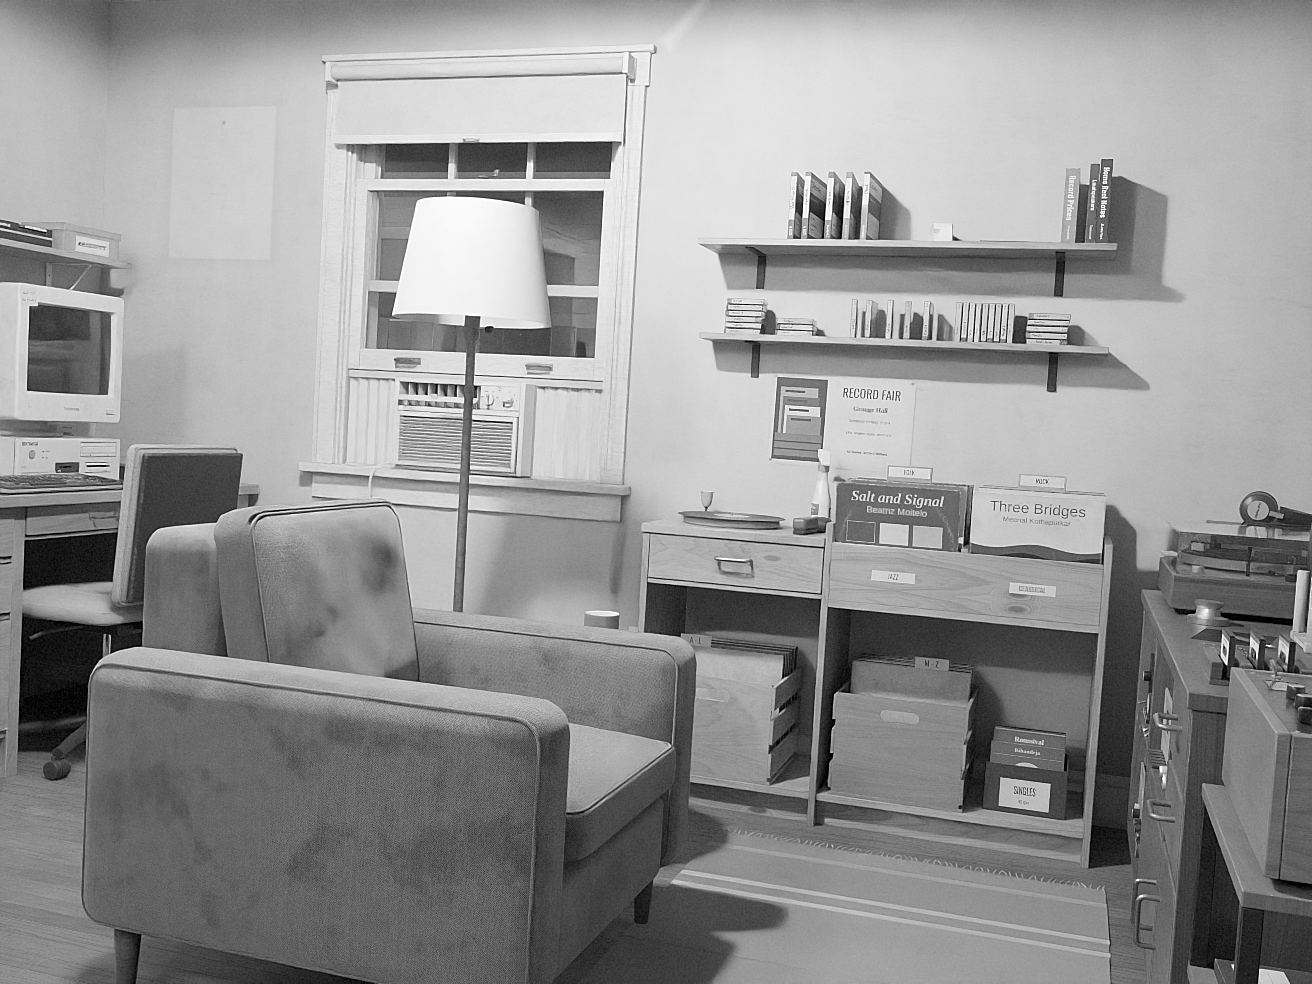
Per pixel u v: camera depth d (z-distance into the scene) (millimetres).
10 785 3383
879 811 3411
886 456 3750
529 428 4072
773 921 2742
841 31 3751
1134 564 3556
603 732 2519
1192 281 3488
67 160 4377
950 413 3693
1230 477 3476
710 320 3897
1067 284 3585
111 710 2140
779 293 3831
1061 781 3311
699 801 3561
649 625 3594
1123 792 3569
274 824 2052
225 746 2070
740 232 3860
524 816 1930
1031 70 3596
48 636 4153
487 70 3999
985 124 3638
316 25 4270
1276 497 3443
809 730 3846
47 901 2634
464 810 1948
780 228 3824
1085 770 3478
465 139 4053
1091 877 3158
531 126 3999
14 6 4119
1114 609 3576
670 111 3914
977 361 3665
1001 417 3650
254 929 2069
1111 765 3592
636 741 2494
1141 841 2637
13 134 4152
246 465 4407
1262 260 3435
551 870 1967
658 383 3953
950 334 3685
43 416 3726
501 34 4072
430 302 2977
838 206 3676
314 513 2423
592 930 2227
